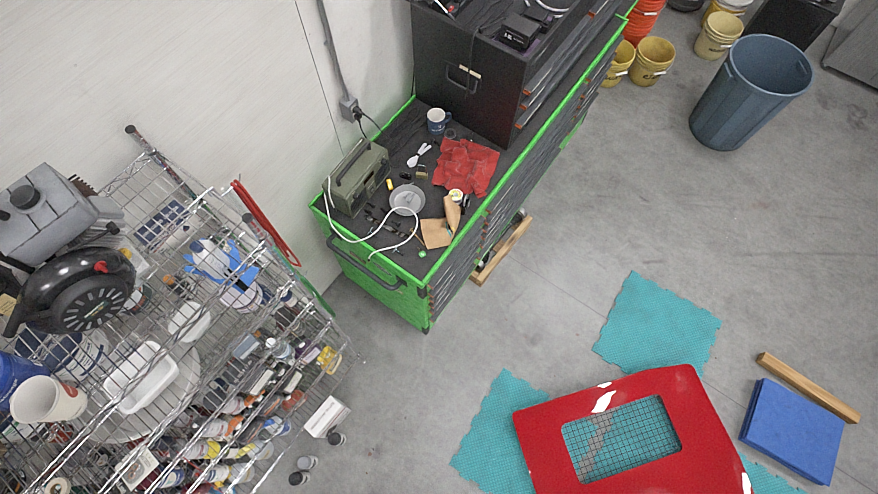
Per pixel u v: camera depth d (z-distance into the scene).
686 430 2.510
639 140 3.432
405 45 2.117
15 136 0.984
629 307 2.876
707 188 3.258
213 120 1.426
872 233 3.112
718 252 3.048
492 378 2.701
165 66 1.193
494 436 2.559
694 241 3.081
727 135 3.214
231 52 1.342
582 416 2.525
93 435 1.281
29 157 1.032
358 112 1.933
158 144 1.305
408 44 2.134
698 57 3.796
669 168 3.328
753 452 2.531
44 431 1.281
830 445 2.461
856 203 3.212
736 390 2.673
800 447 2.454
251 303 1.505
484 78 1.821
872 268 3.002
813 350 2.772
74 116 1.068
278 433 2.221
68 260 0.882
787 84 3.067
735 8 3.636
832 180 3.293
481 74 1.814
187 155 1.415
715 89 3.105
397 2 1.884
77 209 0.851
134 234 1.316
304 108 1.763
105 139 1.163
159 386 1.159
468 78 1.840
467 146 2.112
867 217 3.165
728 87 2.967
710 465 2.440
